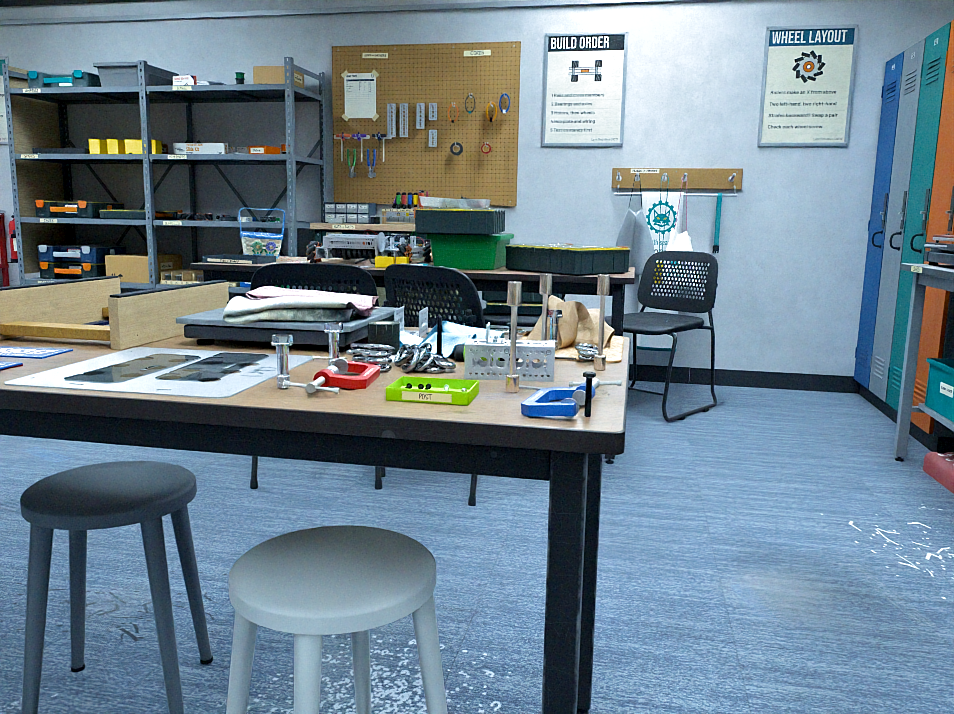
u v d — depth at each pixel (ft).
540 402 2.949
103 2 16.406
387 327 3.989
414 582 3.615
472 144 15.298
